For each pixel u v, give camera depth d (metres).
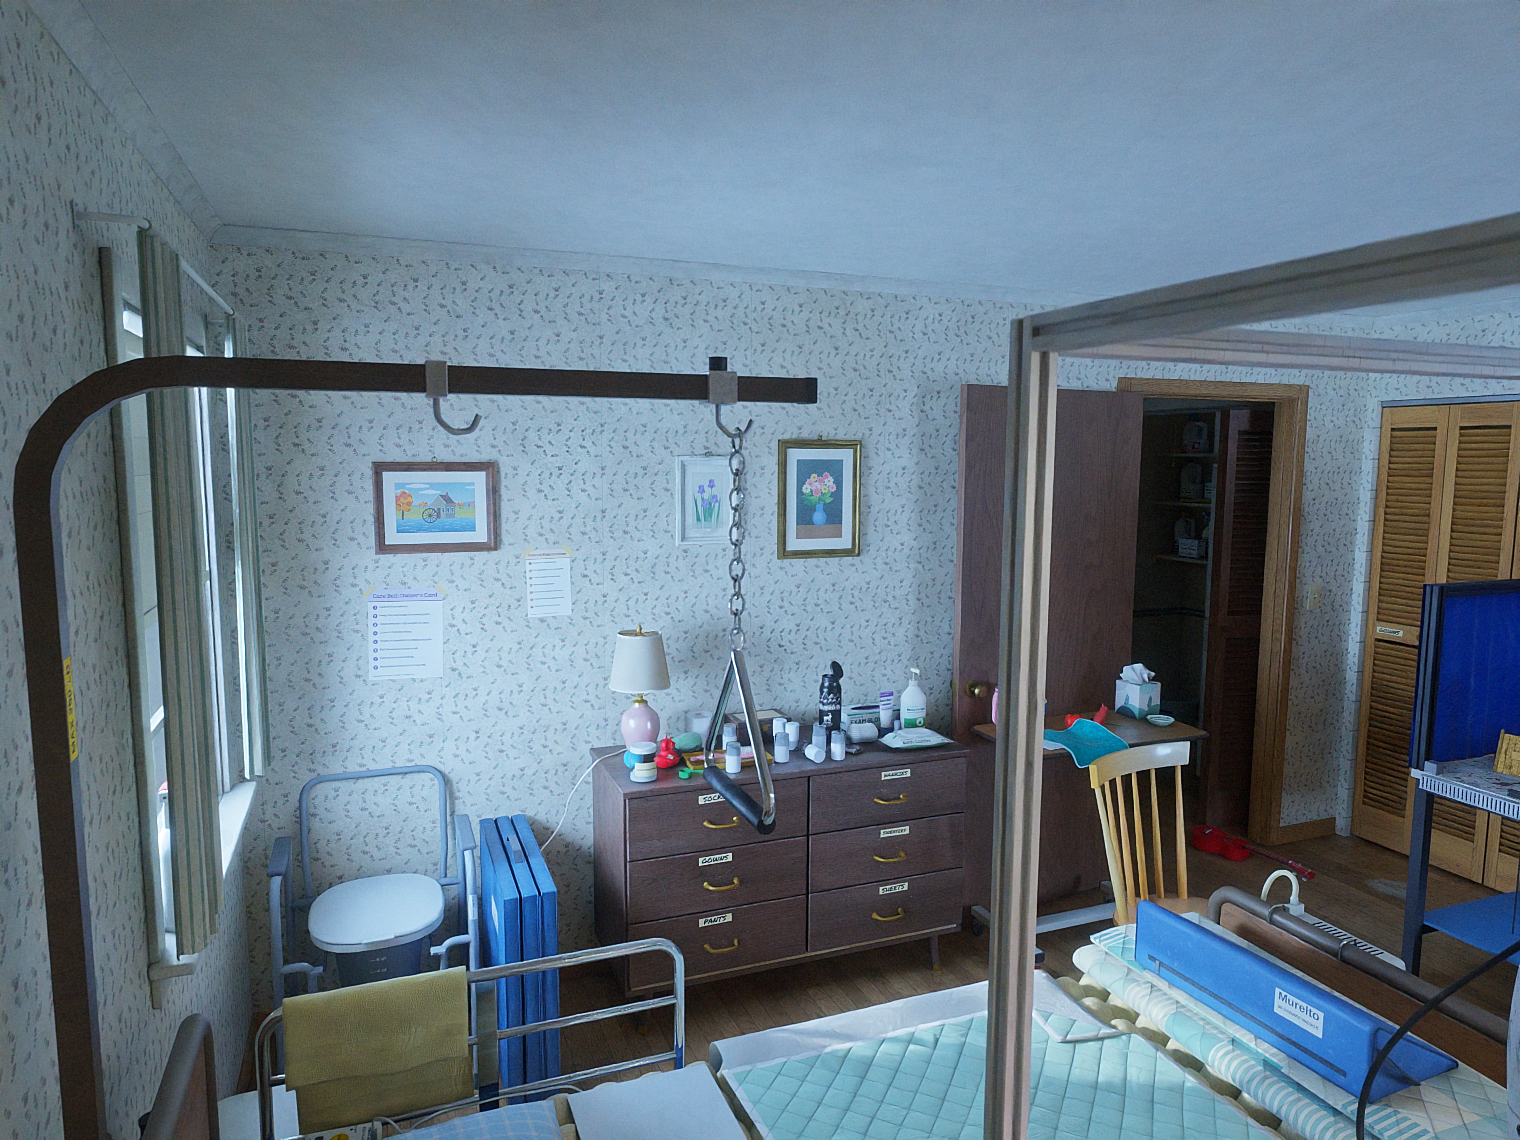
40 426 0.999
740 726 3.288
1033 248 2.963
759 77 1.635
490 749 3.159
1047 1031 1.895
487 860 2.935
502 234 2.808
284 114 1.823
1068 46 1.506
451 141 1.976
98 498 1.532
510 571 3.122
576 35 1.474
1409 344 0.647
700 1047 2.951
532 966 1.770
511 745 3.182
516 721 3.180
